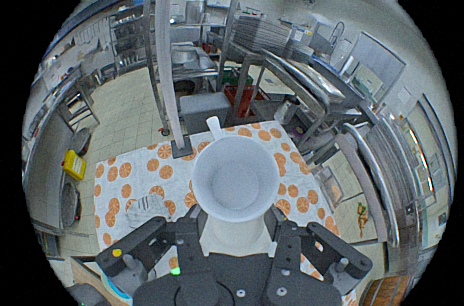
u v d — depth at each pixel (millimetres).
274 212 96
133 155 288
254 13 1976
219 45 1115
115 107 1251
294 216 299
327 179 936
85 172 689
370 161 230
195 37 1831
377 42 588
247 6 1745
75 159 539
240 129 421
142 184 257
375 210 240
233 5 413
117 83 1582
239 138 114
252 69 2646
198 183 108
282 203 314
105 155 886
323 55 1520
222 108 899
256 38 555
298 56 738
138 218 198
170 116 222
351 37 1029
